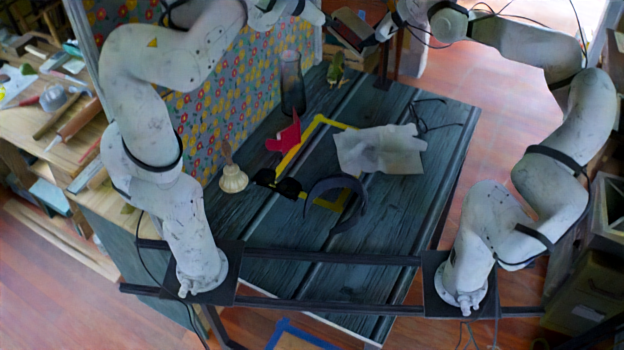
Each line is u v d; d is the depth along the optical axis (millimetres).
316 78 1596
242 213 1210
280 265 1103
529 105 2913
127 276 1814
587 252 1550
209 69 672
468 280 930
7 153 2096
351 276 1079
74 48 1941
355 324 997
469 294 966
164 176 770
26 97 1783
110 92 652
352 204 1224
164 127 716
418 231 1161
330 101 1510
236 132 1339
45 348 1840
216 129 1238
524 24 885
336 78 1511
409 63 3056
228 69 1191
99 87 804
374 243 1140
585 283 1562
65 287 2058
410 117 1452
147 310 1990
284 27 1379
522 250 735
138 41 634
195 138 1162
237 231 1171
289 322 1957
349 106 1491
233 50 1180
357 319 1005
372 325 994
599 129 741
